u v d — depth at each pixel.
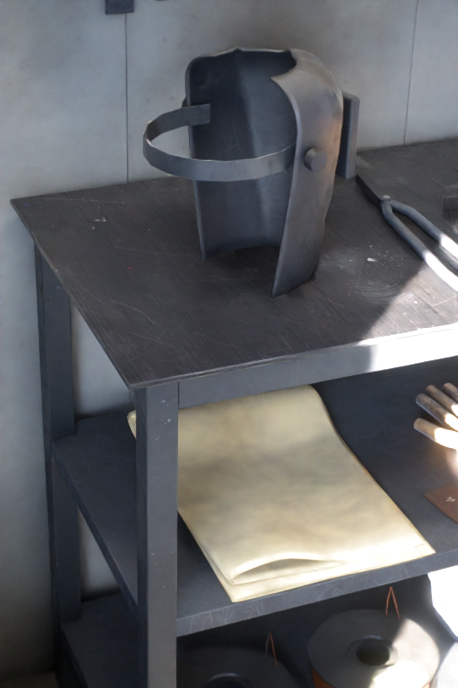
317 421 2.131
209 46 1.965
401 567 1.874
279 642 2.257
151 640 1.761
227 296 1.705
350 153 1.700
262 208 1.808
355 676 2.116
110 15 1.888
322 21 2.014
